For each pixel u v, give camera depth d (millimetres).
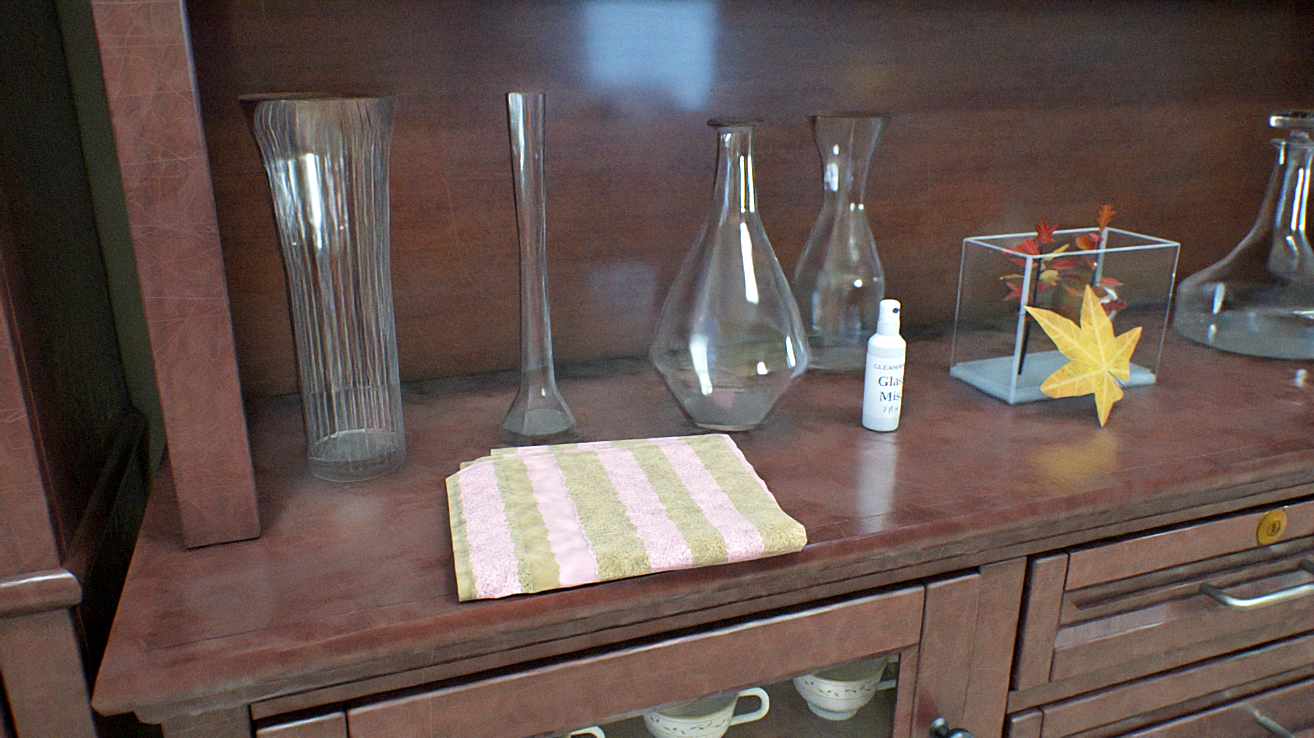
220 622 588
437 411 929
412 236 967
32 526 631
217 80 866
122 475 811
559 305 1044
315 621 590
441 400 958
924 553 741
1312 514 903
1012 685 837
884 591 747
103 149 879
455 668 638
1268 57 1288
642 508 699
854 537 694
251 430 883
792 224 1114
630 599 638
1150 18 1202
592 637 669
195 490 661
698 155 1048
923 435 873
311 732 605
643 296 1076
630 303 1073
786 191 1098
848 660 754
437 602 610
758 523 664
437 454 831
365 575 640
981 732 842
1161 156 1276
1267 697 980
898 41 1090
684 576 650
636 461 778
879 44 1083
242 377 952
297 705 606
